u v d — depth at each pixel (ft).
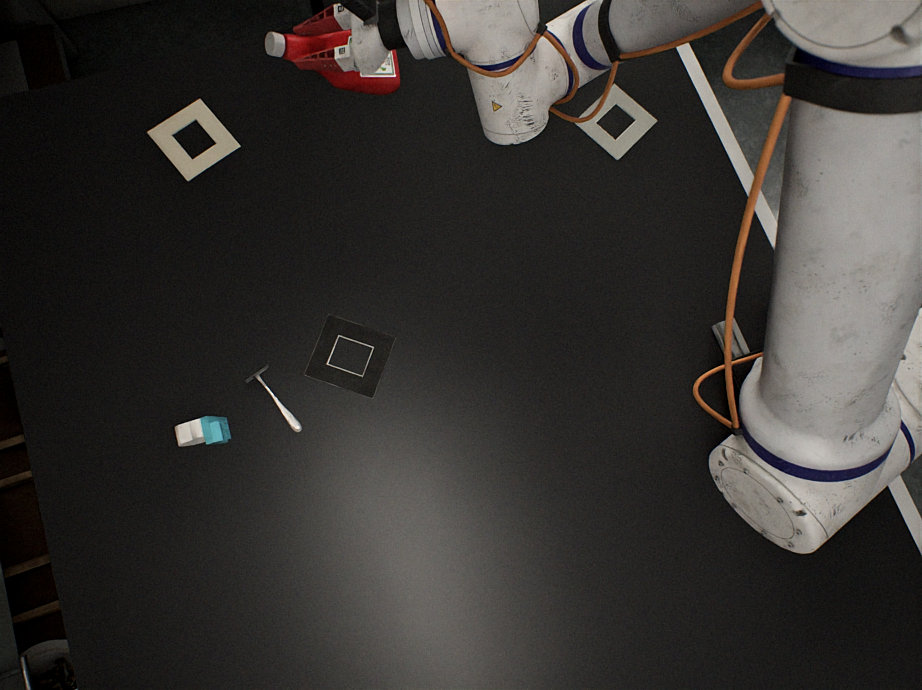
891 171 1.240
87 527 2.881
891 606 3.111
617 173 3.549
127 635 2.792
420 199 3.407
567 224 3.448
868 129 1.199
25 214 3.200
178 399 3.050
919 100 1.117
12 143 3.283
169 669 2.775
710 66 7.366
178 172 3.324
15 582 4.975
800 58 1.261
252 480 2.991
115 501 2.917
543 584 2.994
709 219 3.531
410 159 3.458
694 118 3.678
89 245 3.191
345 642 2.861
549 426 3.176
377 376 3.155
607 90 2.563
